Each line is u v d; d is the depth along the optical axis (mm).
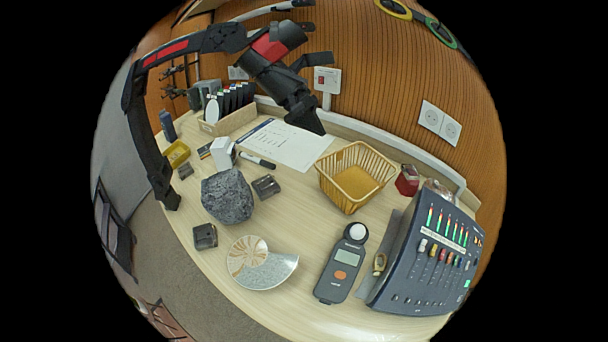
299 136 605
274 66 217
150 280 722
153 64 121
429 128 379
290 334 191
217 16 460
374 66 386
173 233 1214
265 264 277
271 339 655
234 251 307
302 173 478
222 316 751
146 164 258
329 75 460
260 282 253
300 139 591
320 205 404
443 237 217
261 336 669
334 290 242
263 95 725
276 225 368
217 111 585
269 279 255
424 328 92
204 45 158
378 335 156
